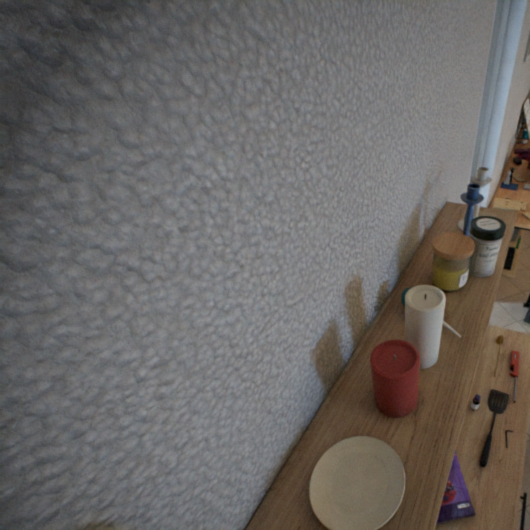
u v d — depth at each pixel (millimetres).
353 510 388
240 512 363
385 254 591
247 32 218
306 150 308
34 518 175
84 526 202
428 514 391
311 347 419
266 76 242
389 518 374
